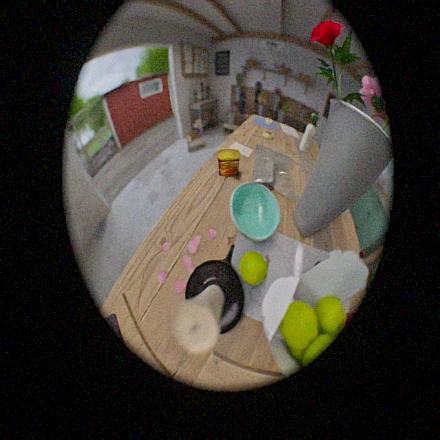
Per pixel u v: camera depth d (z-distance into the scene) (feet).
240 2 2.190
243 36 5.490
